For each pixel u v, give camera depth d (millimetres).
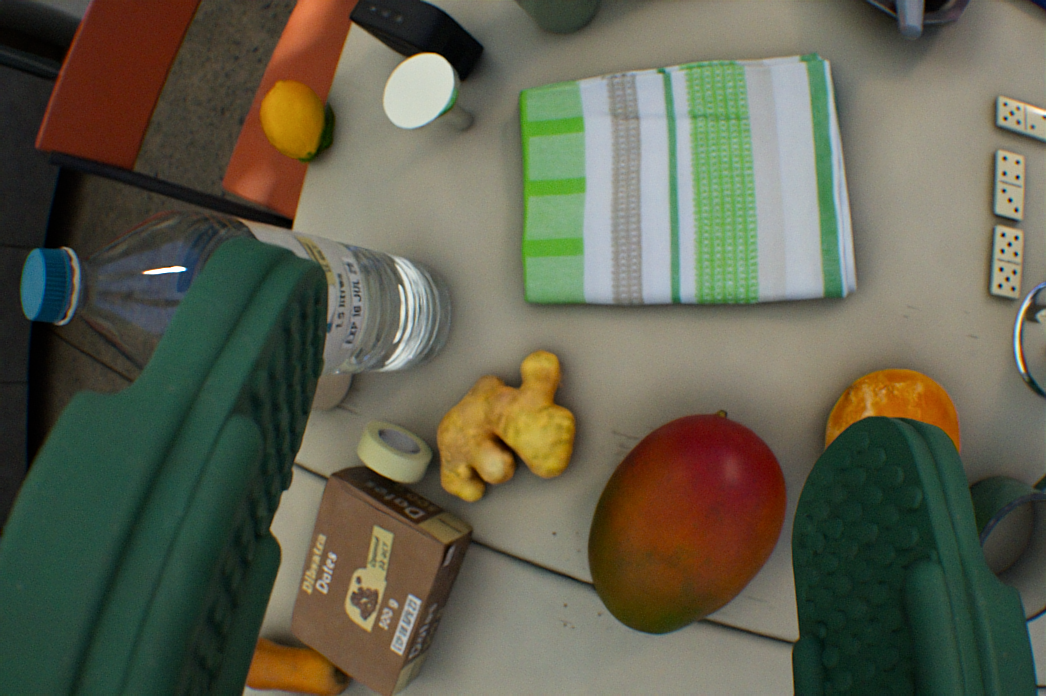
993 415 350
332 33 884
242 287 53
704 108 405
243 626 54
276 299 54
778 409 405
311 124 504
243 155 939
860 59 383
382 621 454
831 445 82
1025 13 330
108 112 698
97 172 715
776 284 392
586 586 453
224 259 56
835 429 361
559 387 458
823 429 394
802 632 74
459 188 488
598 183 435
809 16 395
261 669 500
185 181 1645
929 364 369
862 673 58
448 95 409
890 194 379
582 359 452
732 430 350
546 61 465
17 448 1755
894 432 69
